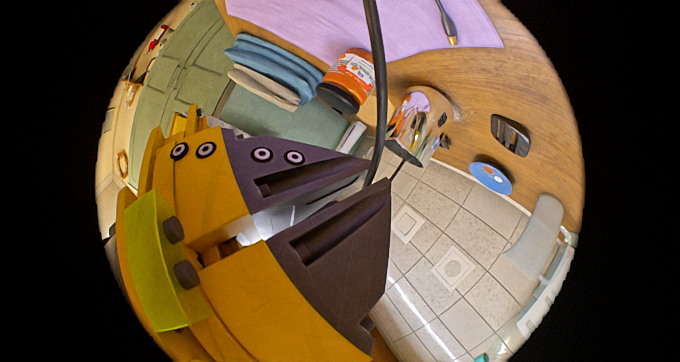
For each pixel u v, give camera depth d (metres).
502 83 0.051
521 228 0.134
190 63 0.324
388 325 0.265
